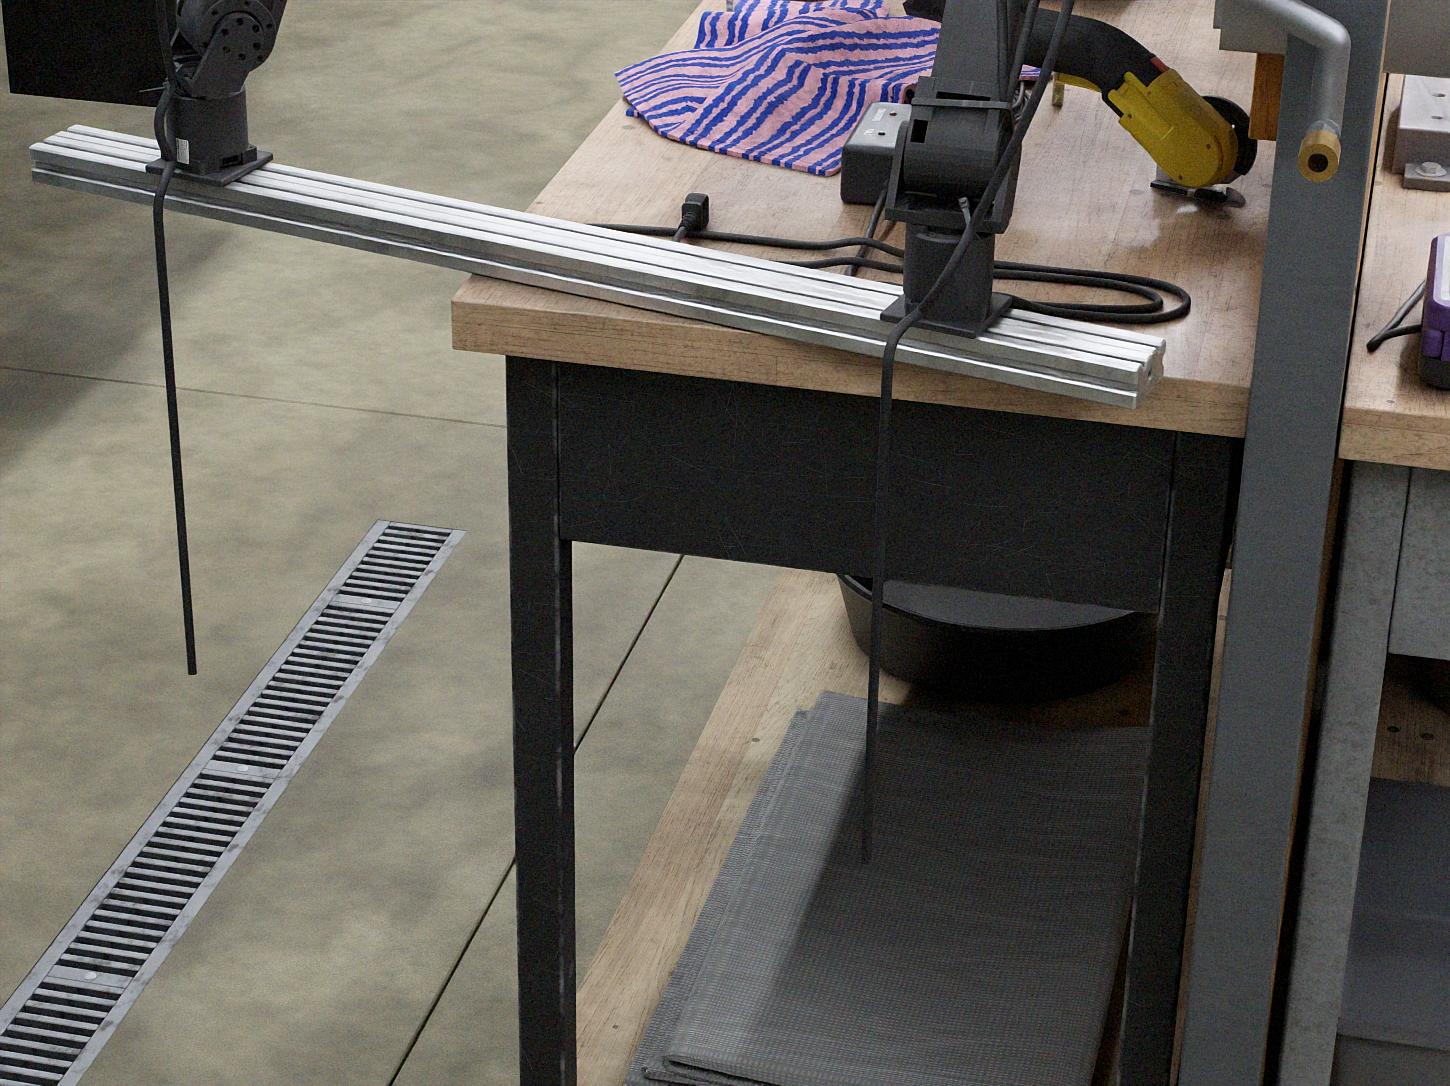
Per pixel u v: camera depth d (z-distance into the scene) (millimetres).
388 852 3133
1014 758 2964
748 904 2712
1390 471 2048
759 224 2283
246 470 3940
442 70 5422
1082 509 2133
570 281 2148
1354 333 2114
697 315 2111
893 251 2221
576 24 5678
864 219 2296
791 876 2759
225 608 3602
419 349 4301
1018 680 3083
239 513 3828
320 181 2272
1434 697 3120
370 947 2980
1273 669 2097
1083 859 2789
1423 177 2369
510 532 2253
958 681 3098
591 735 3351
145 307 4423
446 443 4023
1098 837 2820
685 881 2807
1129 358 1994
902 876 2773
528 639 2291
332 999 2902
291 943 2984
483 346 2154
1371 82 1897
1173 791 2217
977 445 2130
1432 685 3119
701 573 3701
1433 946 2727
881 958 2656
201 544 3749
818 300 2072
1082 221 2299
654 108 2483
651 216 2295
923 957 2660
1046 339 2018
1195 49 2685
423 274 4554
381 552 3739
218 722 3364
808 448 2162
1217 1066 2256
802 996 2595
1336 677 2127
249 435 4035
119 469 3936
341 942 2987
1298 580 2062
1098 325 2040
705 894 2789
